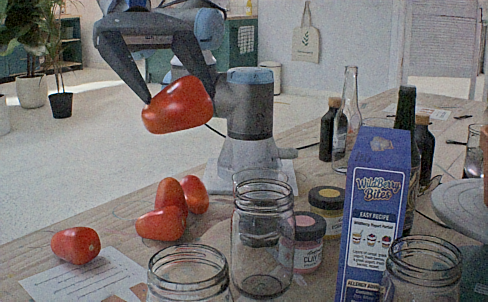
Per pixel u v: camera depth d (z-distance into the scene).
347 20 4.965
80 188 2.879
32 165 3.273
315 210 0.715
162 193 0.735
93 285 0.592
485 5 7.562
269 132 0.904
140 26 0.569
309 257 0.611
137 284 0.597
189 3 0.705
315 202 0.696
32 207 2.604
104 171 3.165
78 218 0.779
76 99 5.431
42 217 2.485
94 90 5.945
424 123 0.881
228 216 0.792
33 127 4.261
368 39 4.876
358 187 0.449
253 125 0.880
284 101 5.256
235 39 5.392
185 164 3.300
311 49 5.244
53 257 0.657
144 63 6.201
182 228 0.696
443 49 4.780
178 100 0.486
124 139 3.873
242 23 5.435
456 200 0.572
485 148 0.523
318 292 0.584
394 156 0.459
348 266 0.477
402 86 0.655
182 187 0.799
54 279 0.601
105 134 4.017
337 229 0.702
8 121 4.086
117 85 6.256
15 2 4.462
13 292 0.569
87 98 5.474
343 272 0.481
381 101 1.668
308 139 1.214
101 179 3.025
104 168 3.220
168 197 0.734
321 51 5.255
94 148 3.646
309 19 5.166
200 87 0.499
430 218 0.761
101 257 0.659
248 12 5.579
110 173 3.129
